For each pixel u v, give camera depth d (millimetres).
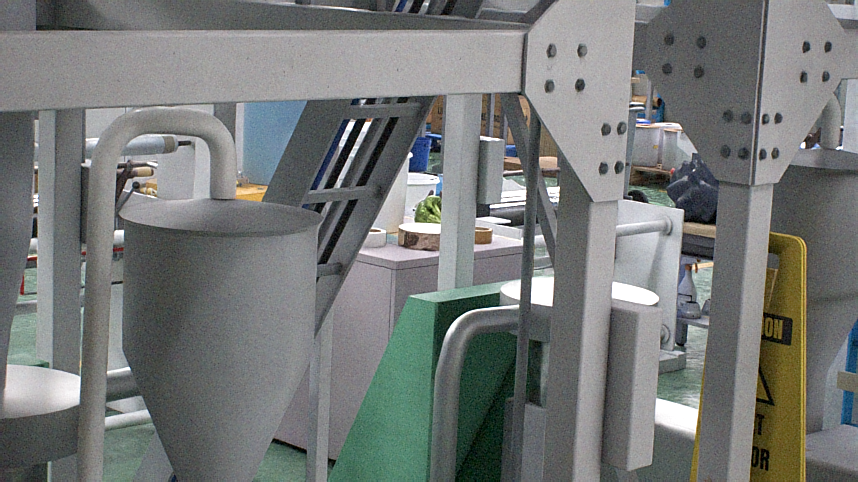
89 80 2332
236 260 2752
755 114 3424
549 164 12769
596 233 3132
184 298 2761
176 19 3931
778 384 3578
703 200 7705
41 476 3395
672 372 7598
